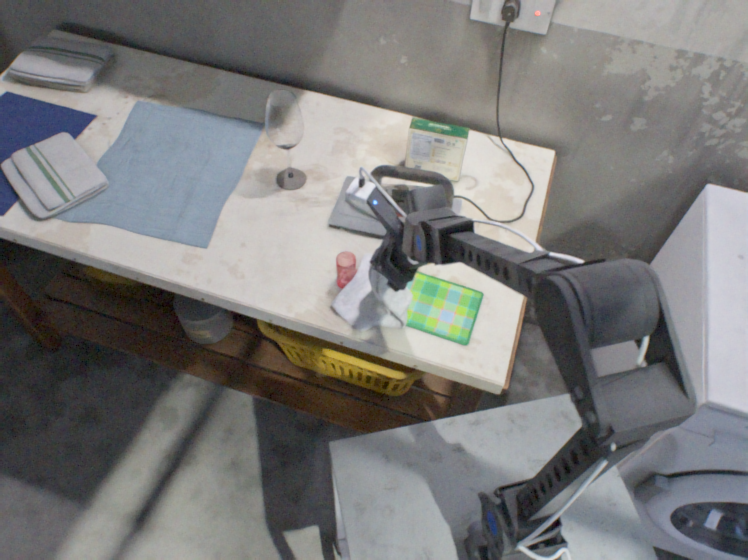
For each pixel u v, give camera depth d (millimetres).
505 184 1352
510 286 618
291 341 1521
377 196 926
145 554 1595
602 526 890
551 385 1930
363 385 1688
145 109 1462
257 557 1600
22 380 1878
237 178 1333
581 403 454
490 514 746
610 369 1635
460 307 1147
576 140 1414
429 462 939
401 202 1214
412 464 936
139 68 1560
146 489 1695
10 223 1237
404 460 939
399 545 865
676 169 1387
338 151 1398
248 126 1437
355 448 948
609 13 1159
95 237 1223
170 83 1527
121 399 1852
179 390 1876
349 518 885
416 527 881
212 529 1638
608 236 1624
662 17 1133
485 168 1381
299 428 1816
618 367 1566
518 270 590
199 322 1665
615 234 1609
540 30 1223
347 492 907
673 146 1342
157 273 1175
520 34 1252
